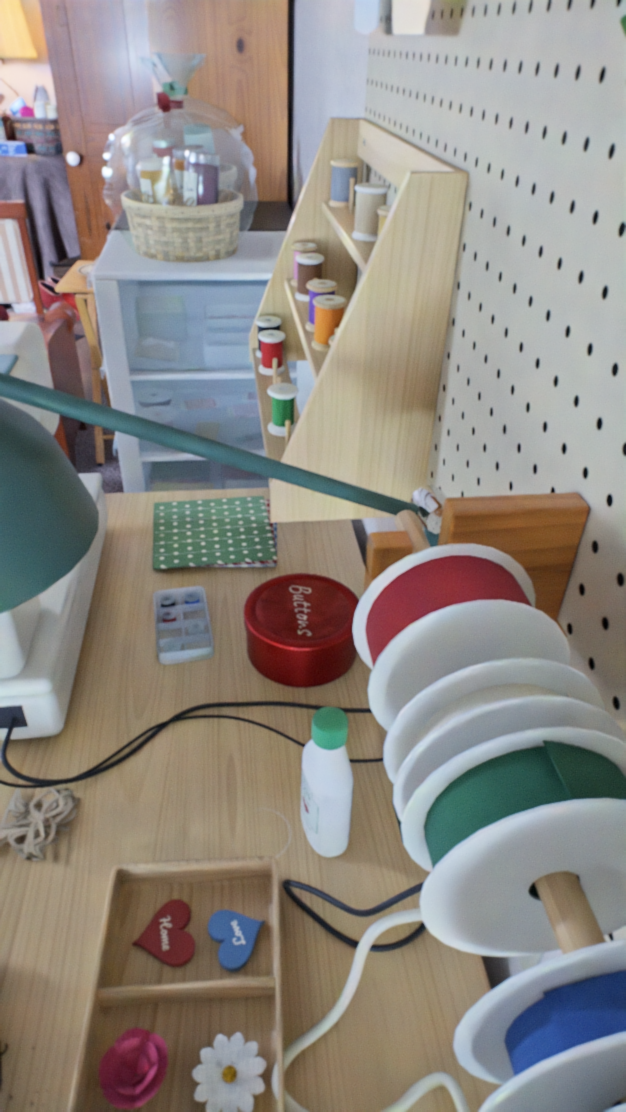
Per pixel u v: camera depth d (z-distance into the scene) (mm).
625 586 314
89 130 3630
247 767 682
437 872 208
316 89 1328
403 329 539
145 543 981
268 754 695
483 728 232
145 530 1007
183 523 997
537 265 387
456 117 505
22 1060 488
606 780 213
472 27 469
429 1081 475
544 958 483
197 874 579
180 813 640
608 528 326
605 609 332
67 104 3555
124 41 3444
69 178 3732
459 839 213
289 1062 482
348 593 805
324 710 557
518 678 245
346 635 747
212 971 530
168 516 1011
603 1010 168
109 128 3634
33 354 788
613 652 327
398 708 294
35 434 330
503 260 432
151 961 535
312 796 576
